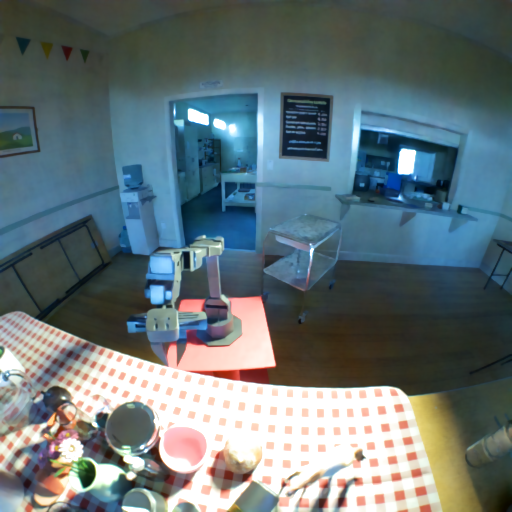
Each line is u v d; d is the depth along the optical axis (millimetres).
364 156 5066
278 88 2010
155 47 1876
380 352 1420
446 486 241
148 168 2611
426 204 2110
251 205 4594
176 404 510
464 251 2458
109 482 234
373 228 2565
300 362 1406
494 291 1928
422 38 1426
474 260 2483
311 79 1913
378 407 476
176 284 360
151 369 599
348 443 406
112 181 2636
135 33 1785
